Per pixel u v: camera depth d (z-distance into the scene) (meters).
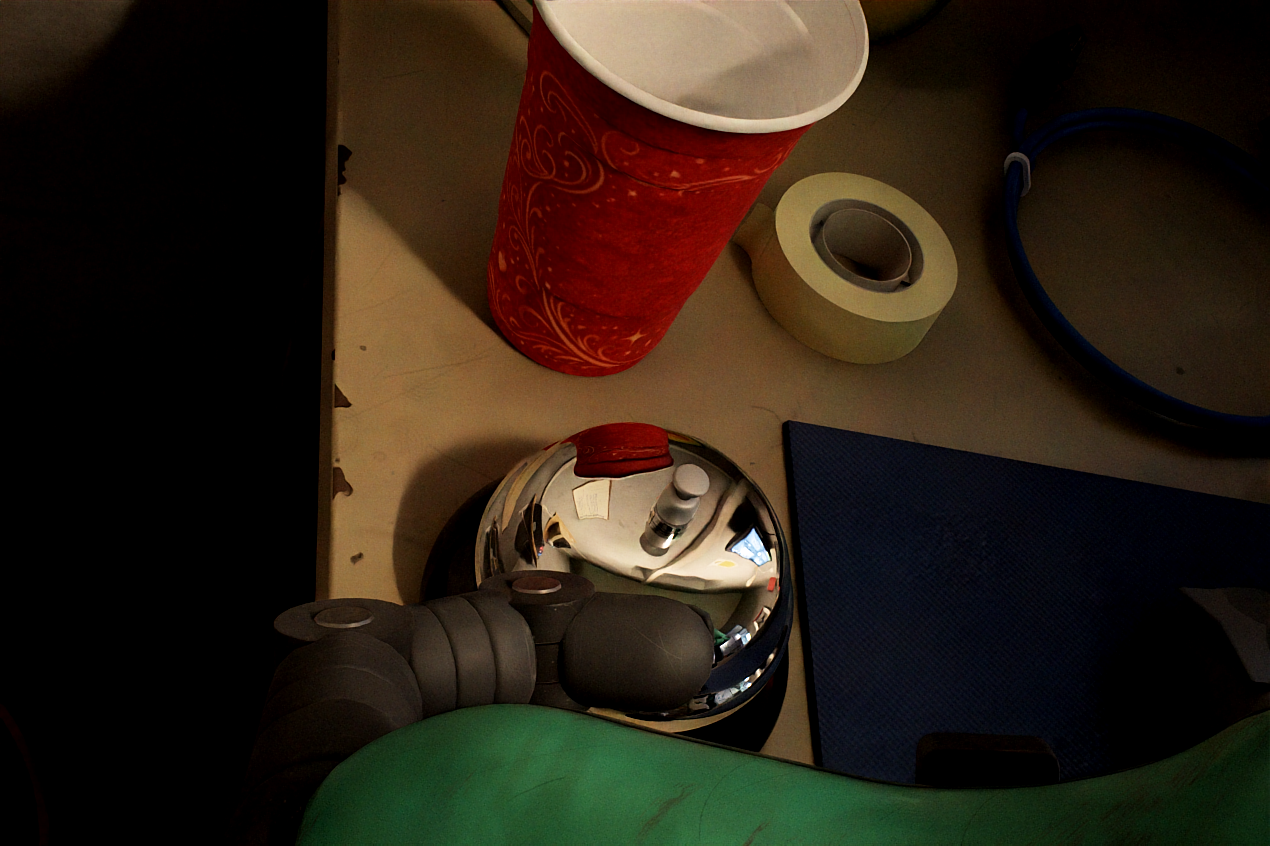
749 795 0.176
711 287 0.487
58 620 1.032
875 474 0.458
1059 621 0.446
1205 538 0.479
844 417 0.472
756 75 0.425
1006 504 0.465
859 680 0.418
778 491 0.449
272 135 0.731
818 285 0.472
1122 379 0.495
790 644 0.422
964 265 0.523
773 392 0.470
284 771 0.214
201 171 0.745
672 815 0.175
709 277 0.489
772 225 0.484
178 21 0.680
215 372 0.856
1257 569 0.477
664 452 0.380
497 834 0.182
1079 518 0.470
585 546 0.360
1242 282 0.554
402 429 0.427
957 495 0.462
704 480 0.358
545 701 0.285
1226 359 0.530
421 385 0.437
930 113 0.562
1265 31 0.643
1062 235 0.544
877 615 0.431
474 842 0.184
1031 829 0.160
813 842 0.169
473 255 0.468
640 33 0.432
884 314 0.472
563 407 0.446
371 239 0.461
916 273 0.492
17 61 0.691
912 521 0.452
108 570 0.993
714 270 0.491
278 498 0.821
